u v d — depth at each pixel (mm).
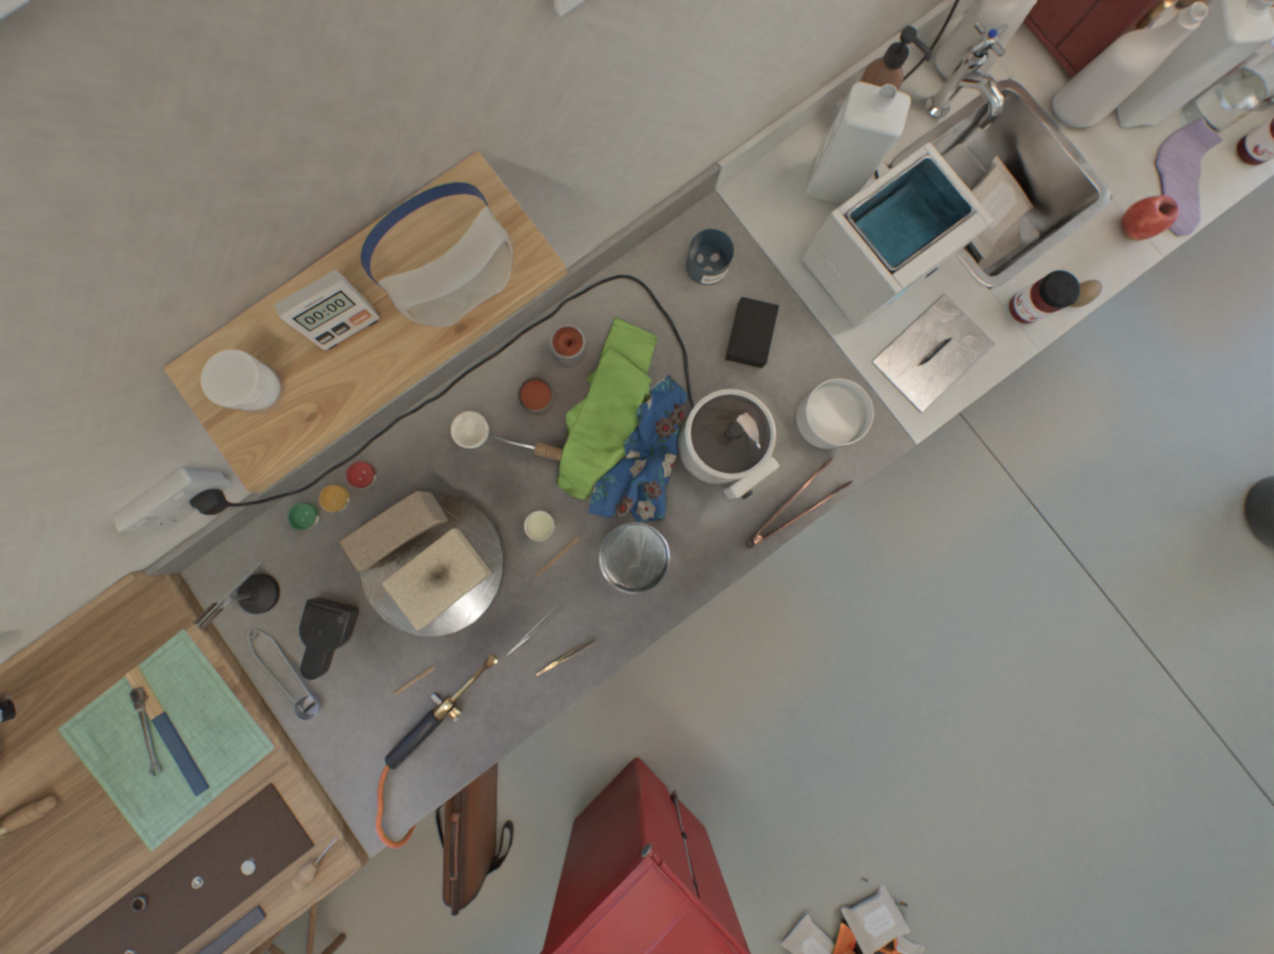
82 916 845
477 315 530
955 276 946
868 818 1734
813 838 1729
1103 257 948
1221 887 1715
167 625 881
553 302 931
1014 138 1022
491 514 914
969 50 859
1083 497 1814
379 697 891
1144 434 1831
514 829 1733
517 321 905
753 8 630
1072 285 861
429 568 856
